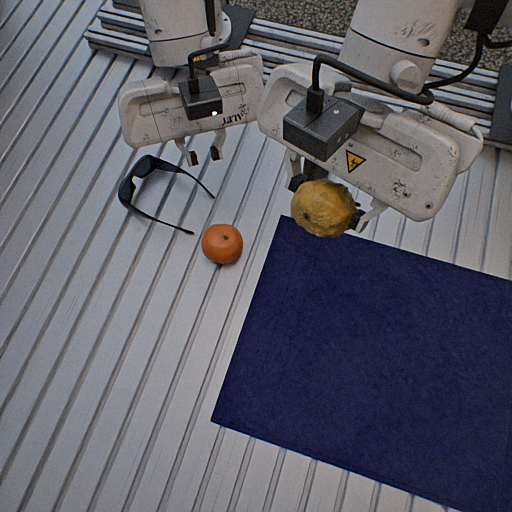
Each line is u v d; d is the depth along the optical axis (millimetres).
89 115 814
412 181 348
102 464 591
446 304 661
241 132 792
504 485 569
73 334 671
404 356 633
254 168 766
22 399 625
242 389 620
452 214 721
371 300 665
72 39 887
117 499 575
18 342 656
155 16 463
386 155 356
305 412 607
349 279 679
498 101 761
